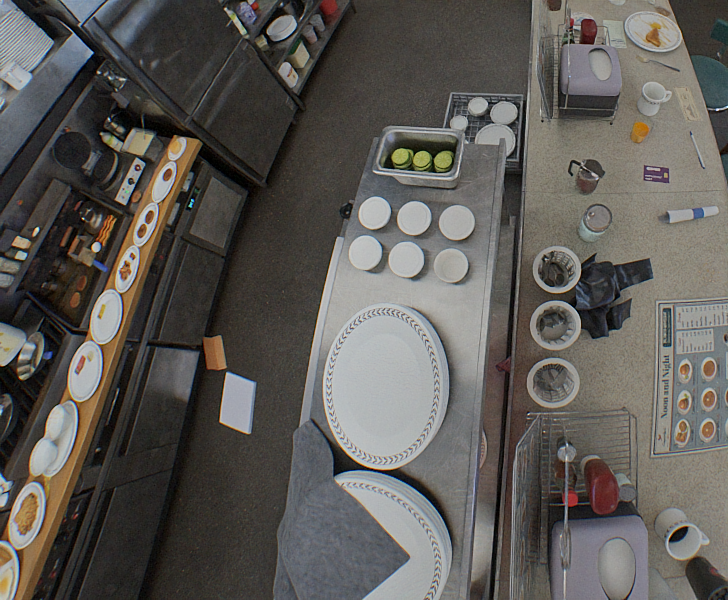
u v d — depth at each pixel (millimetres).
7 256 553
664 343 692
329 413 355
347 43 3042
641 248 862
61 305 649
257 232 1885
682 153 1042
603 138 1092
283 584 173
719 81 1620
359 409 374
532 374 576
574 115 1097
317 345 470
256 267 1729
